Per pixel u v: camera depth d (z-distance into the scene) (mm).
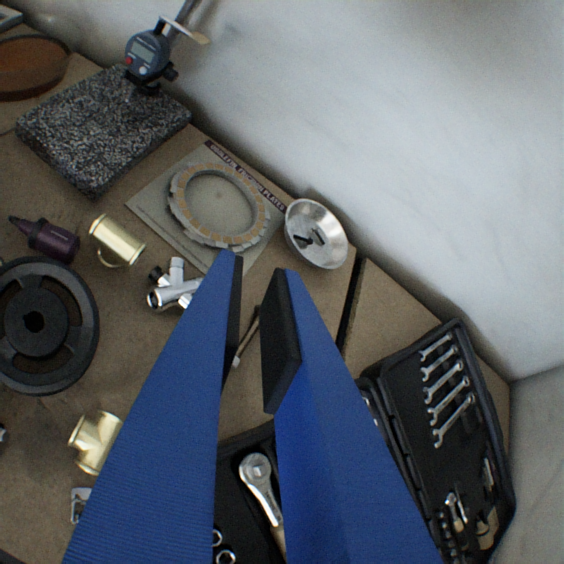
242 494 298
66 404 267
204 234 416
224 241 429
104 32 401
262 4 342
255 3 342
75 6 359
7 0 329
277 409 51
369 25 333
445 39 315
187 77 452
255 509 312
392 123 432
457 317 689
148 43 316
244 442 309
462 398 594
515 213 464
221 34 387
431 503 435
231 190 486
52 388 237
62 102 339
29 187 314
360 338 521
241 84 446
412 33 324
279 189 548
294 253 499
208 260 420
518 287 572
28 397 247
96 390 291
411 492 398
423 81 370
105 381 299
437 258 589
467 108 375
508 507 558
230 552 253
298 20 352
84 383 286
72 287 283
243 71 428
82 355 266
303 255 477
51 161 327
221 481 293
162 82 466
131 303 346
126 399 305
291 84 429
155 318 356
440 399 551
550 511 490
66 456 247
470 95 360
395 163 479
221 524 273
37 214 312
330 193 557
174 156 453
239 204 484
